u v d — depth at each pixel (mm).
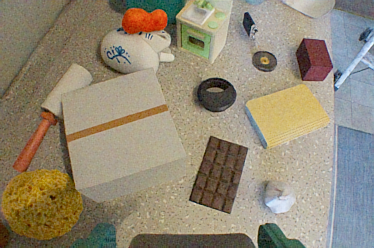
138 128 358
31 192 335
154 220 398
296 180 426
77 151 343
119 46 461
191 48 530
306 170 434
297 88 494
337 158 1374
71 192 371
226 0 453
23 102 476
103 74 526
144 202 411
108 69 531
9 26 408
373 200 1259
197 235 64
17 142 456
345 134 1442
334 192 1287
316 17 592
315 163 439
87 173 329
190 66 534
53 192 350
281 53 553
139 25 425
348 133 1445
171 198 414
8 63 431
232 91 477
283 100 480
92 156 340
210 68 532
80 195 384
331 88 512
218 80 492
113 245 147
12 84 445
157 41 456
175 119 479
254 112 467
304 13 612
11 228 350
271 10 619
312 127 451
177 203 411
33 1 445
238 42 566
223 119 479
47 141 458
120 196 415
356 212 1234
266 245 138
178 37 519
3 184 418
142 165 334
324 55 487
